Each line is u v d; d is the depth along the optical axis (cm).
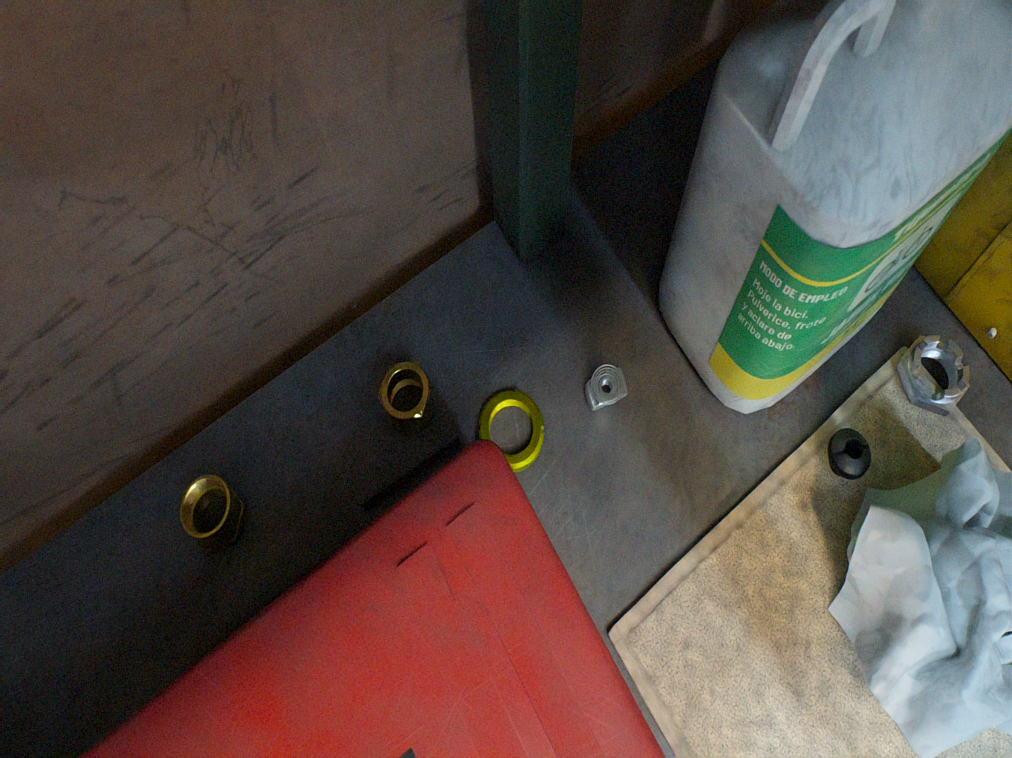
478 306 57.0
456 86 51.1
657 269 57.8
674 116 63.4
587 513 50.8
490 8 43.2
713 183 42.0
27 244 38.5
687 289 49.8
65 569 50.4
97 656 48.2
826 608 47.5
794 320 41.9
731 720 45.2
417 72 47.9
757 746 44.7
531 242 56.8
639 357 55.0
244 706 37.4
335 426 53.7
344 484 52.0
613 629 47.4
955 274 53.8
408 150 52.4
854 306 44.7
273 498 51.8
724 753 44.6
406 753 36.3
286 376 55.3
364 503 51.0
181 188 42.3
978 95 35.9
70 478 52.7
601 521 50.5
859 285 41.1
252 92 41.1
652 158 61.8
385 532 40.6
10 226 37.3
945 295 55.4
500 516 40.7
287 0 38.7
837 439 49.3
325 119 45.7
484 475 41.6
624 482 51.5
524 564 39.7
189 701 37.6
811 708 45.4
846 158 34.9
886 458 51.1
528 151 48.5
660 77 67.4
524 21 40.3
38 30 32.2
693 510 50.6
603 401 53.1
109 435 52.3
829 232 35.9
